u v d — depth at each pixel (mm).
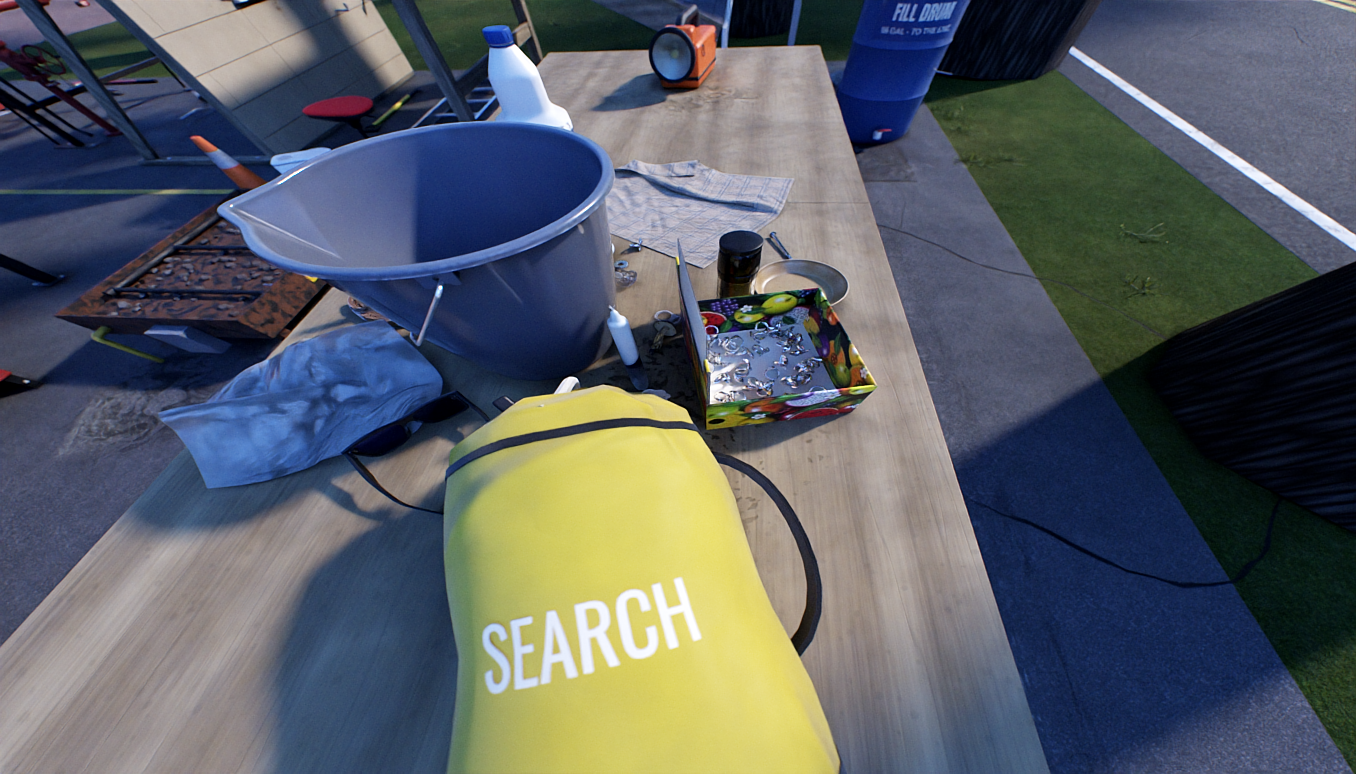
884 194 2346
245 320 1511
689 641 198
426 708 330
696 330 362
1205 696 972
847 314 578
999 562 1165
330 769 310
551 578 209
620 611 202
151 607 384
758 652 211
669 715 176
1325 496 1160
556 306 365
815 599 277
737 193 781
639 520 230
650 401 321
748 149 892
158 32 2183
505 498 235
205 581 396
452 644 356
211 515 436
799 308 529
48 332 1919
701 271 648
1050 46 3074
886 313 576
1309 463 1146
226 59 2482
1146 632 1052
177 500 448
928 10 2041
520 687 187
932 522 402
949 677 329
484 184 448
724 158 871
